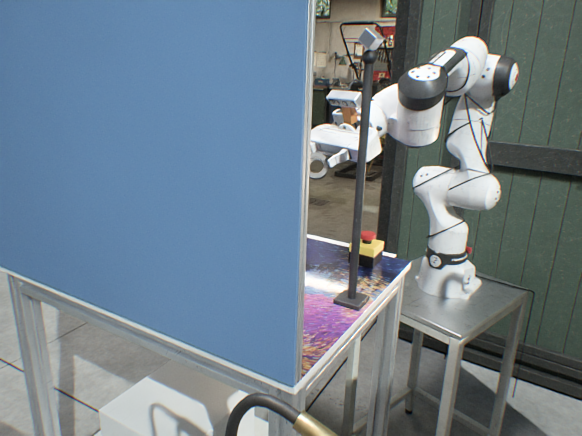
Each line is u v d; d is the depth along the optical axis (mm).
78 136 883
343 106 1053
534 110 1950
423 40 2122
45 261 1054
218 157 722
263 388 834
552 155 1928
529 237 2090
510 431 1926
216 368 884
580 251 1984
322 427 399
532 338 2180
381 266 1222
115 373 2212
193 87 712
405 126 1055
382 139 8284
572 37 1819
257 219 713
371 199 5099
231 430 441
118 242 901
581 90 1844
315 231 4106
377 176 6010
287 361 755
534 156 1965
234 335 802
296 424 401
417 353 1904
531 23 1881
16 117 970
